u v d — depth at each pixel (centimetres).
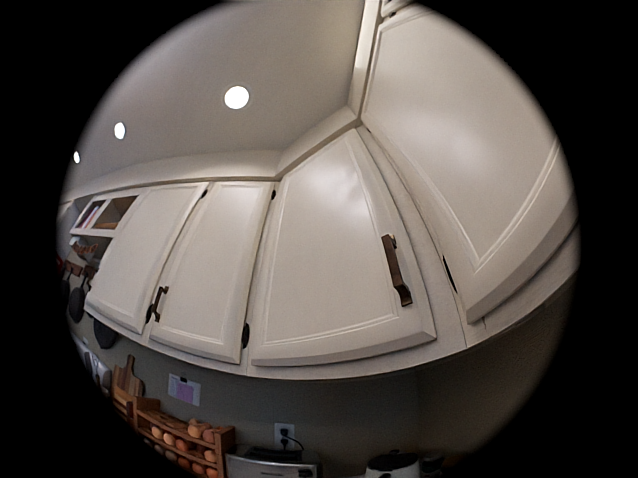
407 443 42.3
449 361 47.7
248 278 51.9
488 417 20.8
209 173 82.9
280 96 78.6
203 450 27.3
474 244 16.7
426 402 50.7
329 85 74.7
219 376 57.1
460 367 41.6
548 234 6.8
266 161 92.7
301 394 57.9
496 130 11.2
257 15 38.5
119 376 37.2
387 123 39.7
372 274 29.9
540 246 7.7
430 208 24.7
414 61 22.2
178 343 36.1
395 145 35.5
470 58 9.7
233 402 51.4
